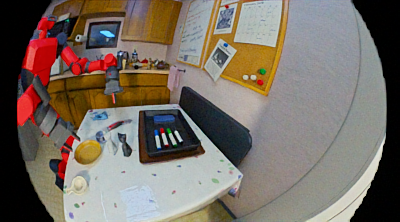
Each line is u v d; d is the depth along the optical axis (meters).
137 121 0.591
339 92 0.191
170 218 0.254
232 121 0.602
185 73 1.186
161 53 1.759
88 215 0.088
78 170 0.195
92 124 0.431
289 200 0.243
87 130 0.380
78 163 0.217
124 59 1.034
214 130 0.723
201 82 0.946
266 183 0.477
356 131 0.076
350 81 0.134
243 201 0.602
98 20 0.814
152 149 0.433
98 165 0.268
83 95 0.867
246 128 0.562
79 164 0.217
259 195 0.502
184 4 1.152
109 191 0.209
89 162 0.251
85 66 0.380
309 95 0.314
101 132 0.391
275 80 0.442
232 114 0.690
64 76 0.571
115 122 0.487
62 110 0.687
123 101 1.265
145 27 1.153
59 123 0.139
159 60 1.670
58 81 0.528
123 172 0.297
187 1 1.075
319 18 0.166
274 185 0.433
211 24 0.760
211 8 0.706
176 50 1.382
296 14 0.256
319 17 0.163
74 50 0.780
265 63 0.458
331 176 0.109
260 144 0.530
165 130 0.573
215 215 0.692
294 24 0.288
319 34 0.205
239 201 0.633
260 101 0.523
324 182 0.124
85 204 0.113
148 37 1.258
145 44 1.521
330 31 0.149
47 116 0.089
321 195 0.097
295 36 0.308
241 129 0.548
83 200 0.120
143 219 0.179
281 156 0.425
